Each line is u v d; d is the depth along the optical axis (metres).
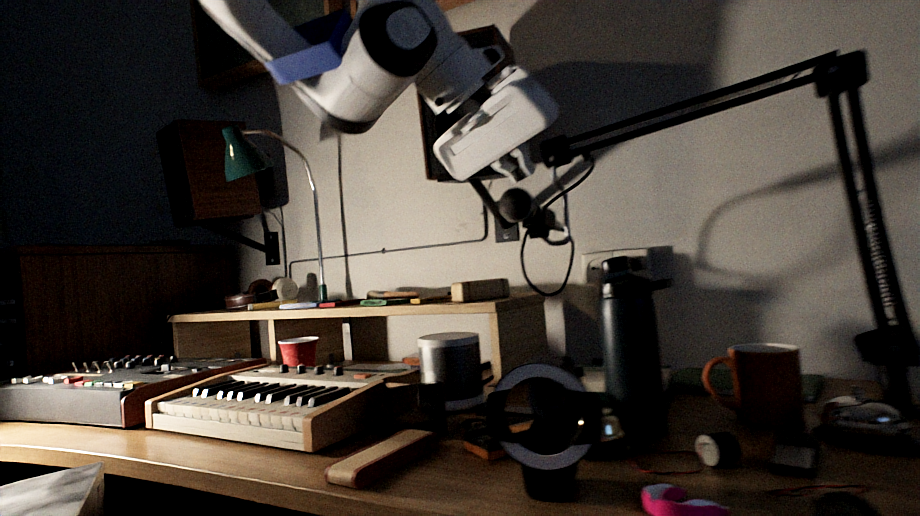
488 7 1.311
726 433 0.617
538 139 1.257
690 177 1.099
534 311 1.171
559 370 0.543
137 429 0.973
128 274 1.503
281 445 0.771
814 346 1.008
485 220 1.329
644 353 0.709
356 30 0.644
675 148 1.111
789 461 0.592
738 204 1.059
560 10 1.222
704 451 0.616
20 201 2.502
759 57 1.035
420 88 0.751
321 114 0.731
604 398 0.828
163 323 1.574
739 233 1.059
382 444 0.697
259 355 1.769
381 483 0.627
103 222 2.197
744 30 1.046
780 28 1.019
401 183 1.460
